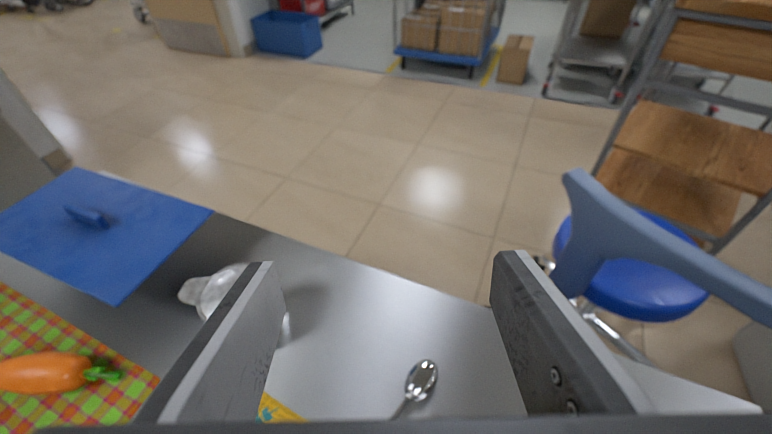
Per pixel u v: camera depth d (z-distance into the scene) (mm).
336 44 3537
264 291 97
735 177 1184
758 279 1437
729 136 1347
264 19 3444
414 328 414
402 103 2618
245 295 89
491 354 388
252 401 86
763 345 1126
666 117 1460
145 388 380
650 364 1094
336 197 1918
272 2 3486
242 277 98
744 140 1324
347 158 2166
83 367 377
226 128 2490
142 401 371
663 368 1214
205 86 2996
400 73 2985
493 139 2231
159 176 2132
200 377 64
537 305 77
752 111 1024
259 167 2146
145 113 2708
